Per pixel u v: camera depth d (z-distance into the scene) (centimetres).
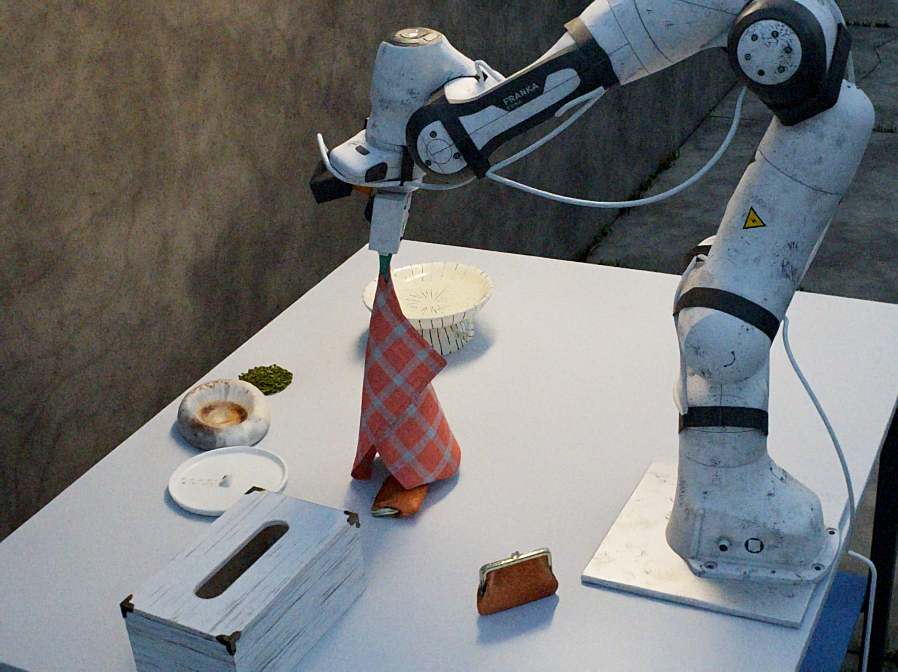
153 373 253.8
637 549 176.0
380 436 189.2
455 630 166.2
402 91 163.7
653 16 147.9
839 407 205.2
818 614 165.1
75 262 229.6
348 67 302.3
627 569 172.5
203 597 168.6
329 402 218.1
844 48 145.2
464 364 226.0
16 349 219.3
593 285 248.9
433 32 164.4
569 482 193.0
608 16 150.1
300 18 281.8
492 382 220.0
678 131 540.0
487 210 381.9
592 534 181.6
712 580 169.1
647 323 234.1
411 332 184.7
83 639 169.2
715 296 151.9
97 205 232.6
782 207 149.4
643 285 247.4
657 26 148.2
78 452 237.1
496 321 239.0
